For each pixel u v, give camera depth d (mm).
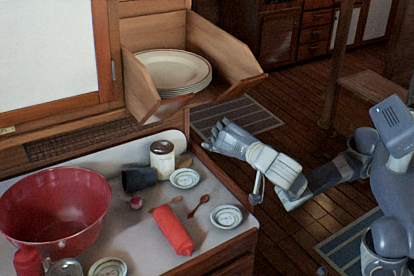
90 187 1195
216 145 1068
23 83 870
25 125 924
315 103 3875
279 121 3525
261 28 3926
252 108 3648
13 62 839
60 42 889
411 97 2870
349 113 3276
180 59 1271
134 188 1306
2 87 844
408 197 1103
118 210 1262
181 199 1343
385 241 1005
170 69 1221
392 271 1030
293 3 4074
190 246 1137
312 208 2685
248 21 3951
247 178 2856
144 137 1402
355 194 2856
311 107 3802
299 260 2310
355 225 2595
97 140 1195
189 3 1319
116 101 1058
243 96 3807
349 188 2903
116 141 1352
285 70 4393
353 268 2302
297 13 4139
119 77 1037
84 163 1287
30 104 898
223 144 1061
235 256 1215
